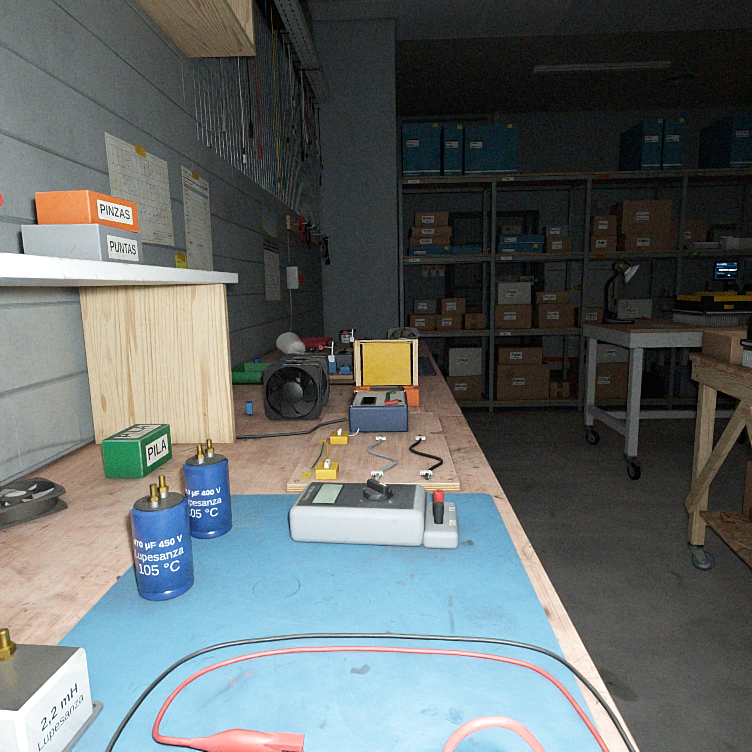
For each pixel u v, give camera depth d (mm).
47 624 453
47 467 863
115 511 684
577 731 332
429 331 4374
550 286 5844
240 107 2000
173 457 903
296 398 1134
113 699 366
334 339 4262
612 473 2984
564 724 337
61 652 335
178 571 483
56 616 464
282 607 468
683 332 2753
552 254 4244
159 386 969
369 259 4152
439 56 4525
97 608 471
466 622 442
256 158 2220
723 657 1509
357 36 3897
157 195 1305
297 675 385
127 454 799
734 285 2959
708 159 4362
